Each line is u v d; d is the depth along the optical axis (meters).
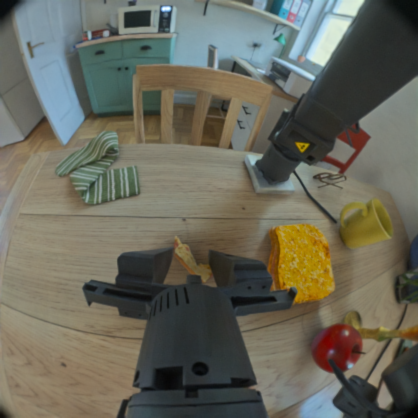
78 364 0.104
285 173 0.236
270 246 0.225
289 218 0.256
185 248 0.175
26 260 0.141
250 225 0.235
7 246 0.136
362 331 0.146
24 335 0.092
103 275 0.166
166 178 0.247
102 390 0.095
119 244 0.188
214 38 1.024
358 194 0.357
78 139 1.216
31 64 0.385
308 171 0.334
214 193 0.250
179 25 0.868
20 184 0.186
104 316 0.144
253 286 0.105
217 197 0.247
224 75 0.318
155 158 0.263
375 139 0.530
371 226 0.184
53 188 0.200
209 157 0.285
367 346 0.156
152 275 0.111
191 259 0.170
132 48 0.808
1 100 0.527
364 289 0.216
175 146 0.285
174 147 0.283
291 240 0.203
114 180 0.221
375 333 0.120
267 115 0.823
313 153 0.161
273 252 0.211
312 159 0.178
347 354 0.097
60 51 0.568
